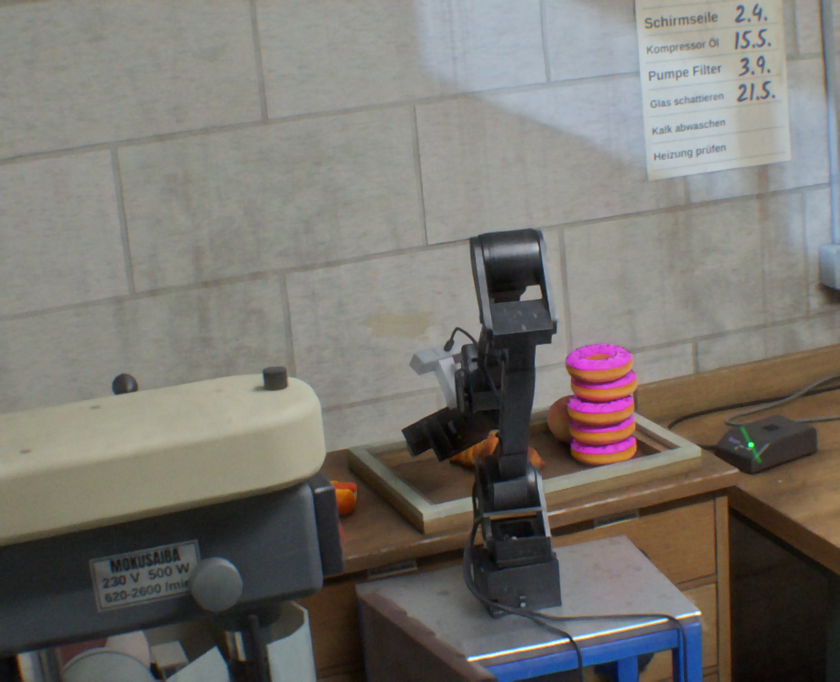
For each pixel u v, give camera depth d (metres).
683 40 2.795
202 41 2.519
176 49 2.507
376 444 2.612
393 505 2.428
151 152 2.531
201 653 2.743
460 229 2.735
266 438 1.198
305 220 2.642
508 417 1.975
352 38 2.602
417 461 2.617
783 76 2.878
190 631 2.728
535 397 2.854
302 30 2.571
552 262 2.808
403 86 2.649
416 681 0.904
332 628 2.294
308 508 1.241
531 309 1.852
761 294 2.967
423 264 2.728
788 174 2.931
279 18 2.554
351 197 2.660
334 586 2.280
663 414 2.882
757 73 2.859
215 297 2.619
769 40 2.853
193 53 2.518
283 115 2.591
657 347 2.918
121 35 2.473
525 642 2.022
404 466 2.599
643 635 2.046
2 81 2.424
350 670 2.318
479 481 2.118
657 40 2.778
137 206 2.542
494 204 2.746
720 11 2.807
